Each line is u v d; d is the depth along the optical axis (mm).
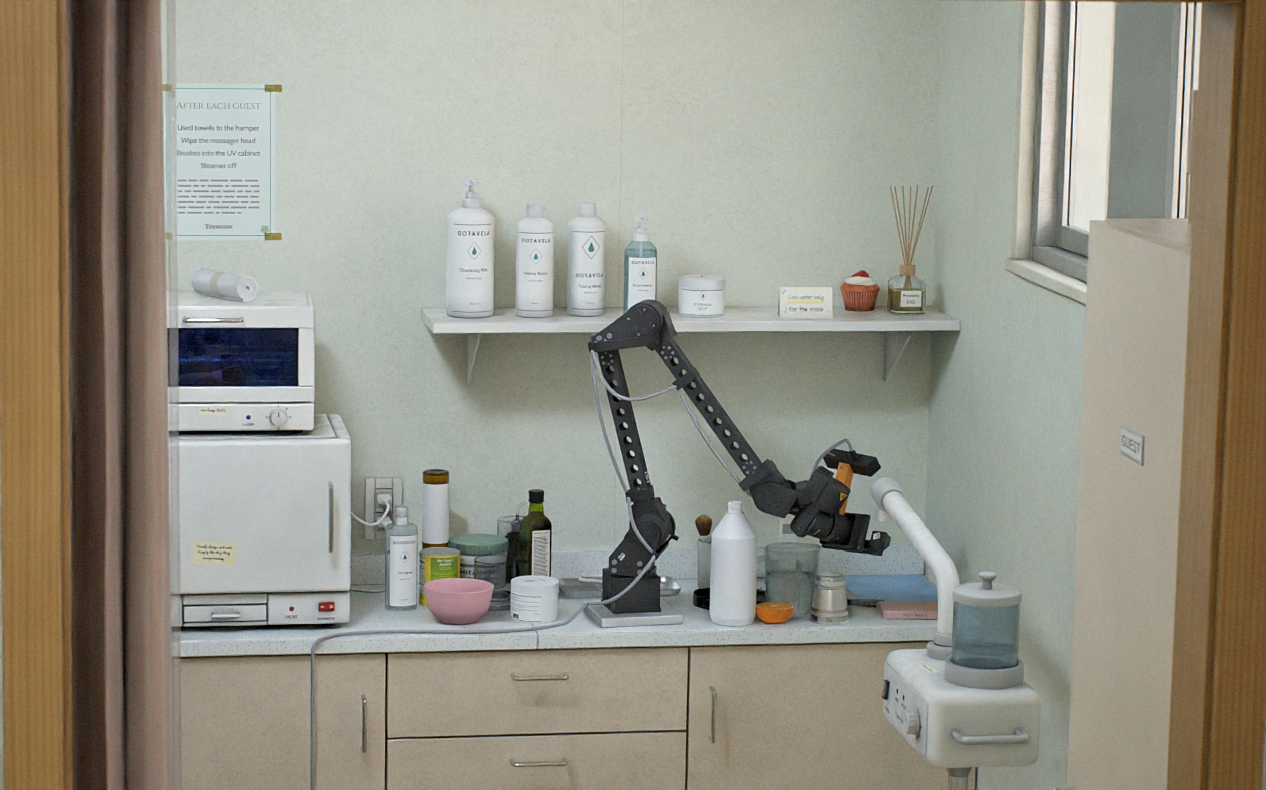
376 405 6166
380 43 6061
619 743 5892
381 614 5954
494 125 6120
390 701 5809
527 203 6154
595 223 6039
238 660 5751
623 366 6234
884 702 5219
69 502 3189
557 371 6214
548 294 6028
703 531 6190
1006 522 5815
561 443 6237
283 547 5768
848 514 5894
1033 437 5644
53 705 3208
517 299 6037
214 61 6015
